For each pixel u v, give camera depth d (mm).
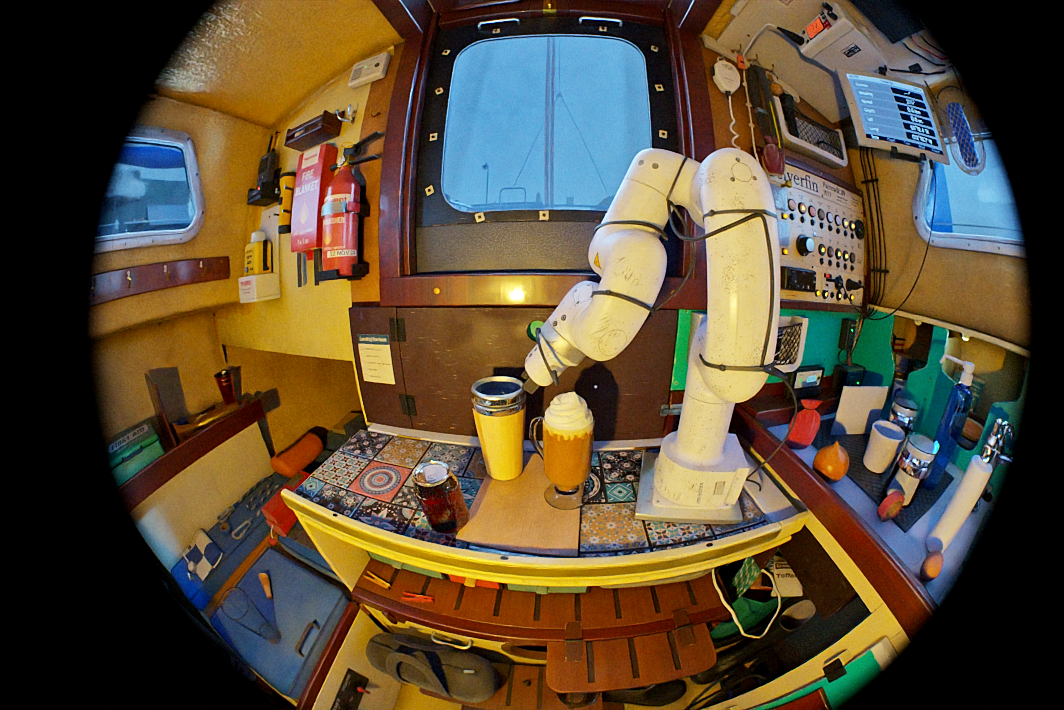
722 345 252
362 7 247
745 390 251
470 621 352
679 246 546
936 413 226
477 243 560
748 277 227
